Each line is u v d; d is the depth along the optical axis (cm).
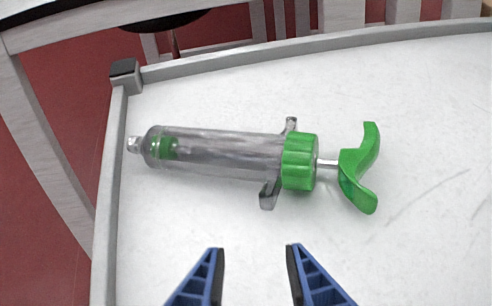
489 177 24.9
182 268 22.9
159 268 23.1
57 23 47.7
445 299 19.4
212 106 33.5
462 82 32.7
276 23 179.9
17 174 157.0
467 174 25.4
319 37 37.1
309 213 24.9
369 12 224.3
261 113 32.2
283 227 24.3
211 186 27.3
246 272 22.4
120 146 30.3
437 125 29.1
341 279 21.4
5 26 45.8
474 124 28.8
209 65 36.9
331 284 10.5
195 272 11.6
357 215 24.3
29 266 122.8
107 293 20.7
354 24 53.7
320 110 31.7
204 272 12.1
